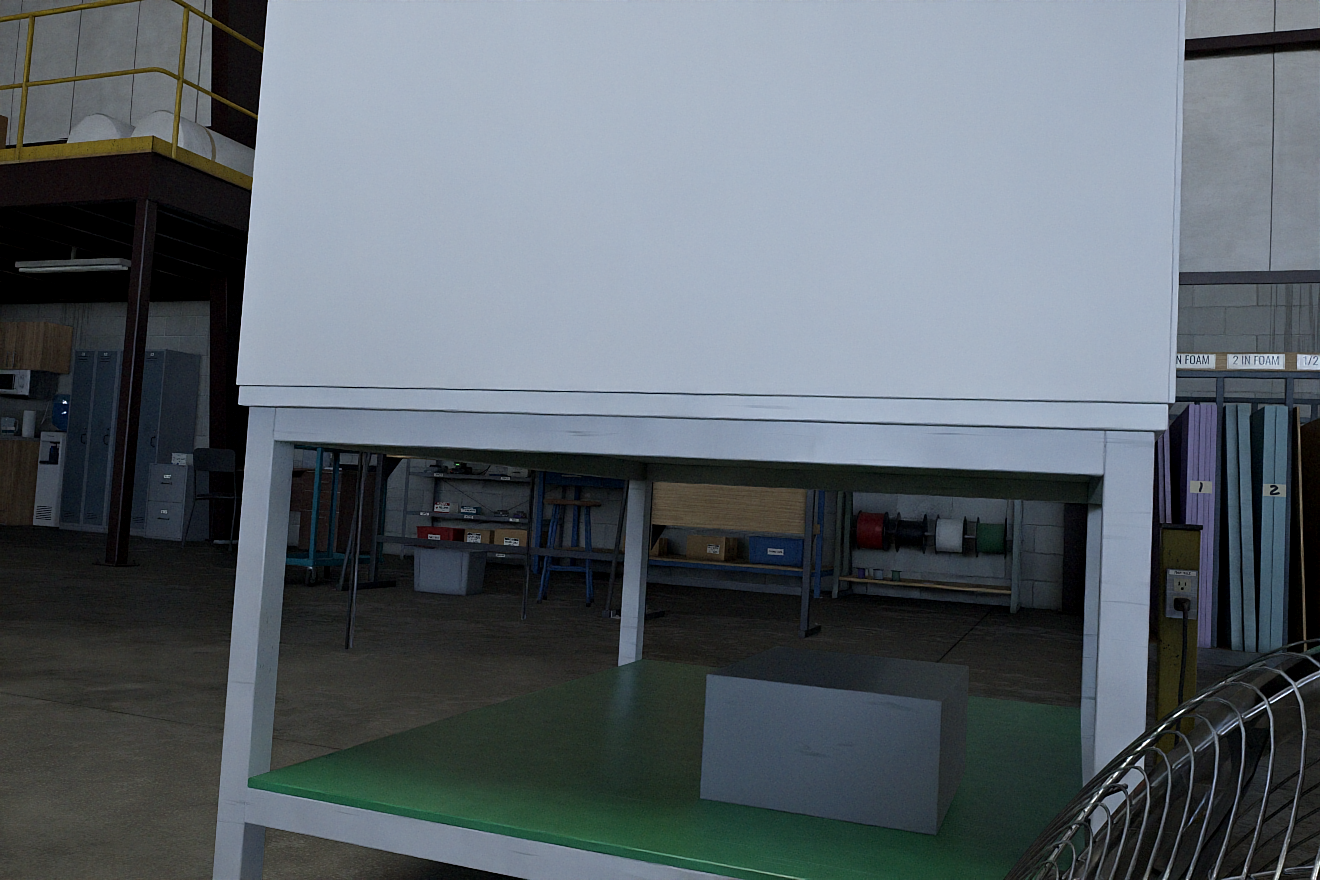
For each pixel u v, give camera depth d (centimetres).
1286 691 52.3
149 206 727.6
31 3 1268.7
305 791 135.9
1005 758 177.0
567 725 183.2
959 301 110.6
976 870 119.2
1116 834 80.3
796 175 117.7
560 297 126.7
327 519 960.0
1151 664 508.5
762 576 888.1
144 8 1203.3
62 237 933.7
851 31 116.7
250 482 142.6
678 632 528.6
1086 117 107.5
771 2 120.2
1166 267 103.9
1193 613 236.9
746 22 121.1
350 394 136.8
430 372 132.2
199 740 255.3
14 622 428.8
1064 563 771.4
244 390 142.8
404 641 441.8
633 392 122.9
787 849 122.9
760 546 831.6
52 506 1121.0
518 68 131.1
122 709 283.5
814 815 136.7
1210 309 784.7
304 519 968.8
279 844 185.5
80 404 1108.3
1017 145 109.7
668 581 567.3
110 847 178.7
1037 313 107.8
